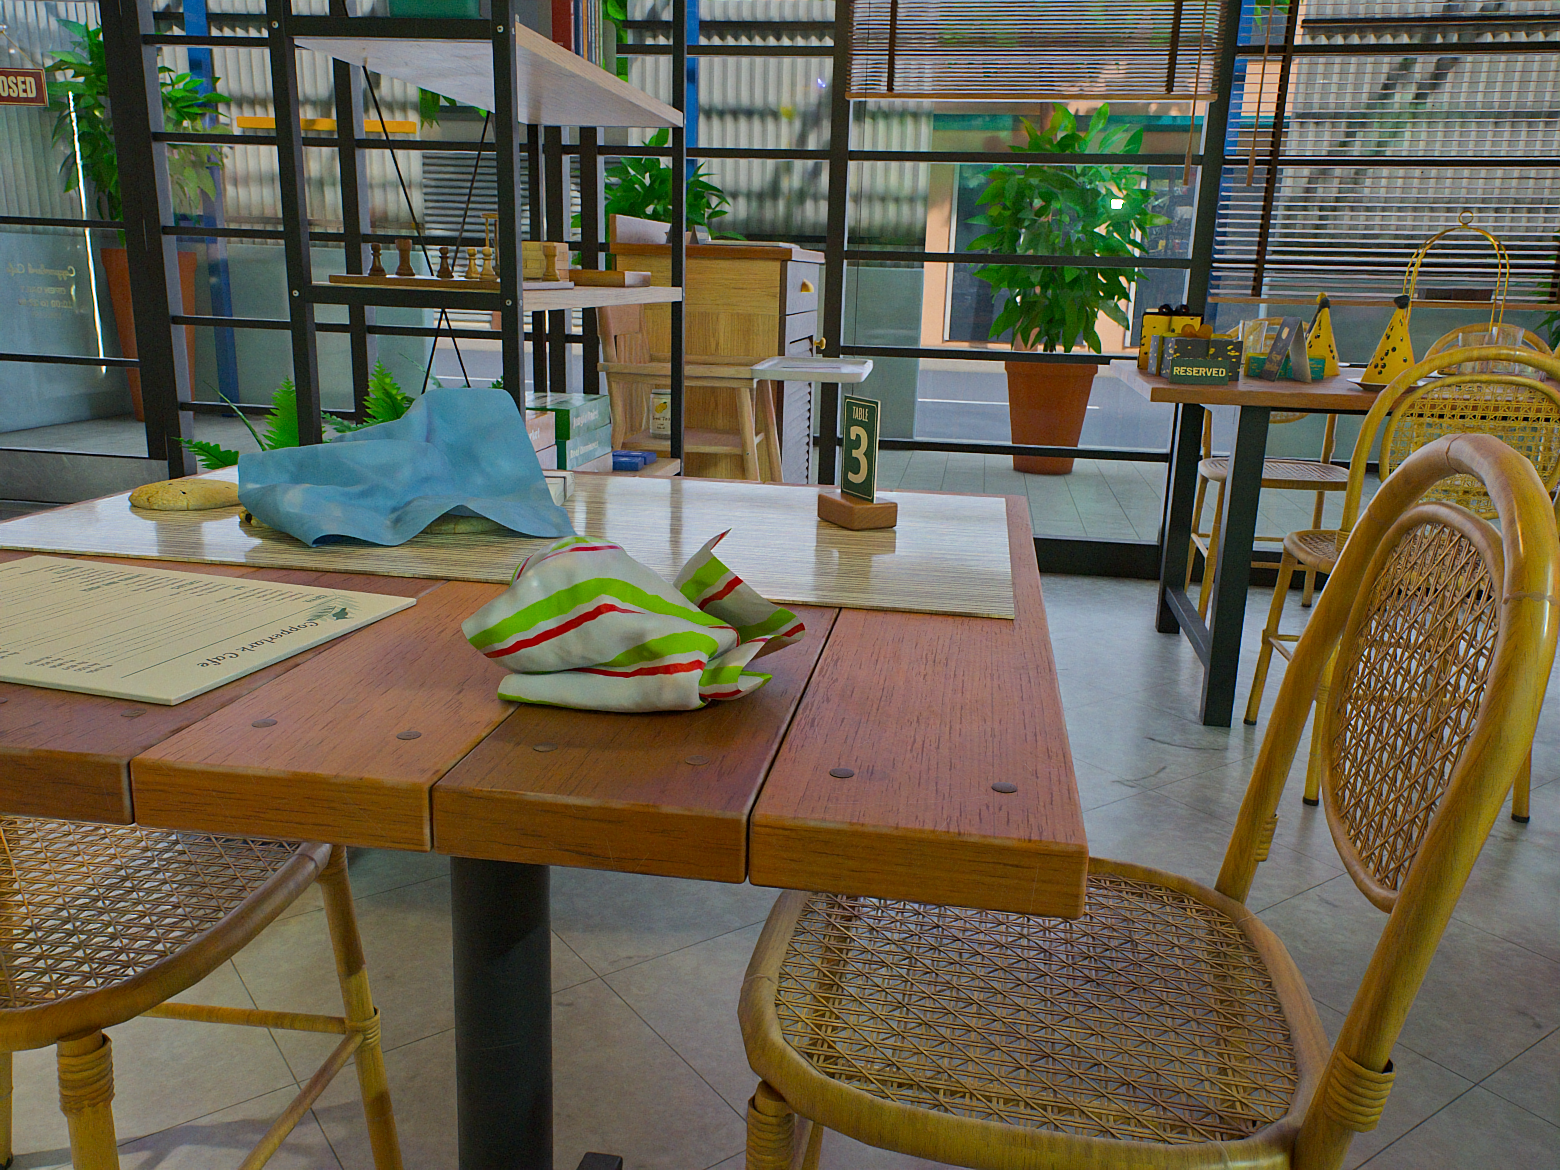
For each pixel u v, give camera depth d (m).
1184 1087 0.818
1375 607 0.947
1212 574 3.462
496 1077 0.975
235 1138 1.400
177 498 1.020
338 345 7.400
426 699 0.609
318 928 1.832
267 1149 1.074
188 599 0.756
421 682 0.633
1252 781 1.052
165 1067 1.518
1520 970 1.834
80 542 0.898
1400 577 0.904
